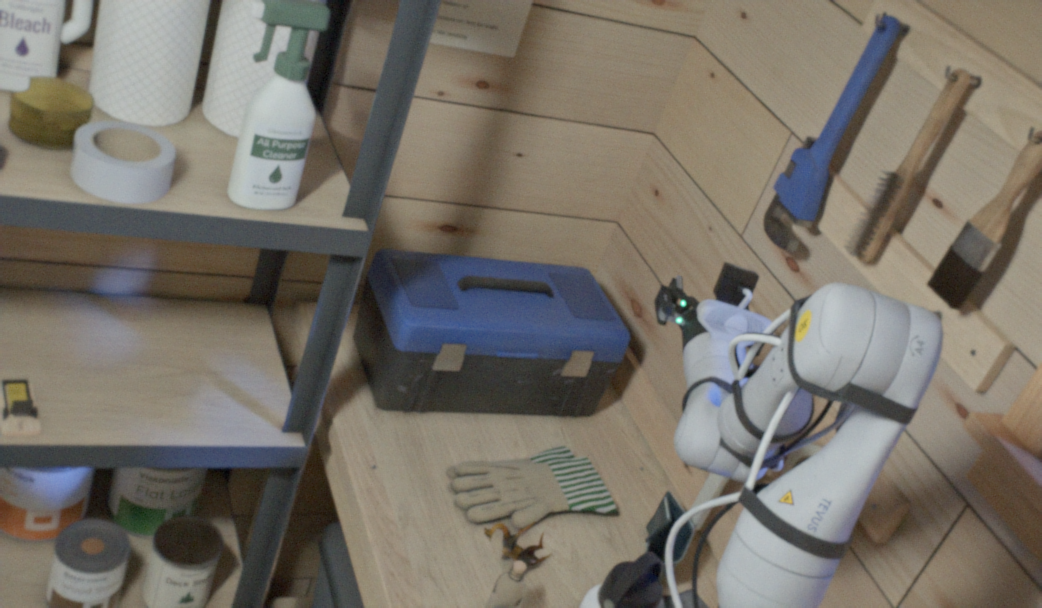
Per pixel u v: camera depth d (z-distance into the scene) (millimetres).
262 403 1807
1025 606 1340
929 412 1481
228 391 1805
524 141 2010
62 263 1864
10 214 1386
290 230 1523
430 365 1818
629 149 2094
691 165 1982
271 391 1836
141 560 1980
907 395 970
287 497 1831
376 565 1585
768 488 1050
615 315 1962
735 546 1043
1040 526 1312
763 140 1813
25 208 1387
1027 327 1360
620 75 1996
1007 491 1353
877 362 959
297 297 2047
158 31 1538
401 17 1435
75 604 1816
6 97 1553
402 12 1431
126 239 1873
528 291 1936
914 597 1484
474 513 1694
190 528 1907
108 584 1818
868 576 1556
